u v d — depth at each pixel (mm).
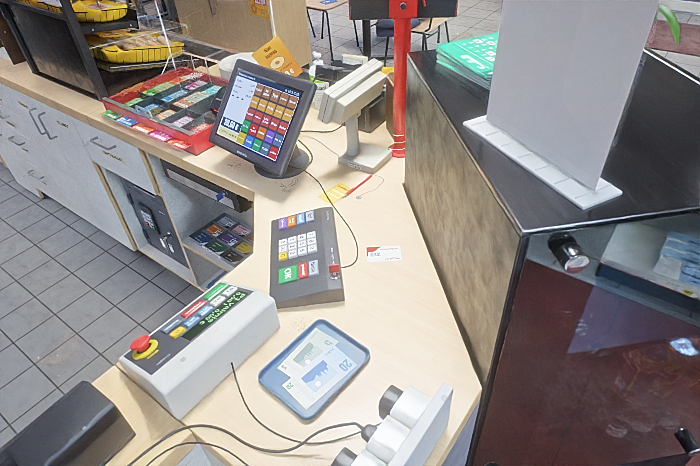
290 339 1024
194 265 2192
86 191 2422
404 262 1180
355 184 1439
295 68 1628
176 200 1977
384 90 1636
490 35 1153
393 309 1071
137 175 1912
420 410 763
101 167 2165
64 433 773
